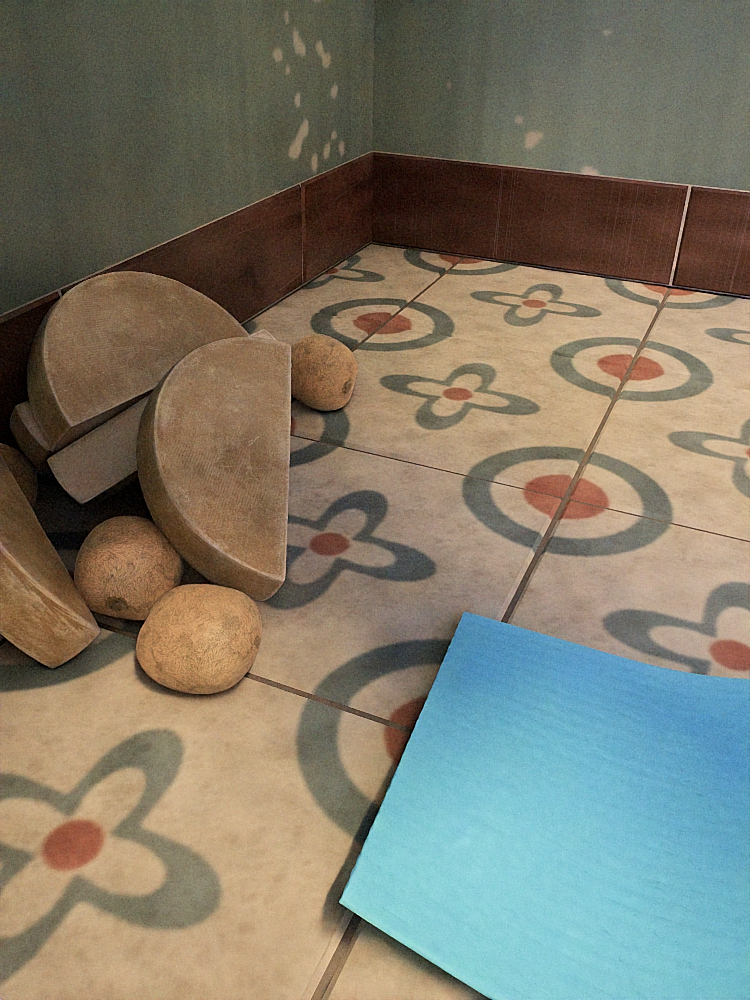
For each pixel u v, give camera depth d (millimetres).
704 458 548
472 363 664
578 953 273
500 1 761
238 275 695
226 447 418
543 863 296
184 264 626
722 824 314
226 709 365
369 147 864
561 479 524
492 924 272
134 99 544
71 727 355
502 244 861
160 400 412
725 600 430
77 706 365
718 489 517
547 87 779
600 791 326
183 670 352
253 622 366
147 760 342
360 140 842
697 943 278
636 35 732
